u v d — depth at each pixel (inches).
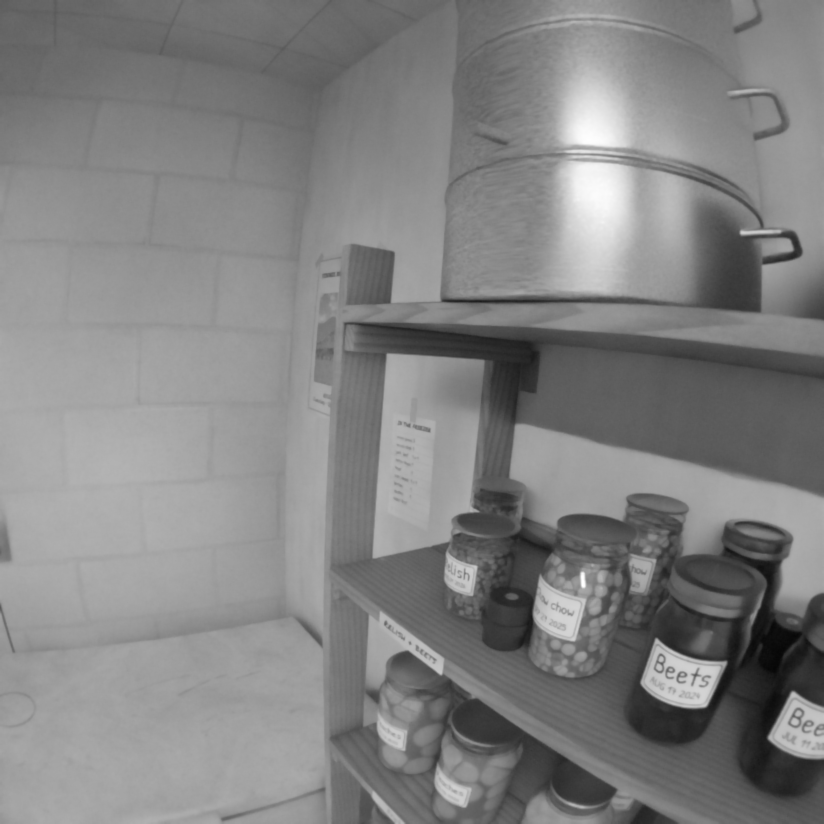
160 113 38.88
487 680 14.39
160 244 42.60
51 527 39.90
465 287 13.76
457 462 32.51
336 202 45.06
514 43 11.24
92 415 41.48
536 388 26.99
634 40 9.52
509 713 13.17
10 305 34.46
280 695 37.09
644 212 10.36
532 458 27.45
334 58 41.23
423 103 33.86
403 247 36.56
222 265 46.94
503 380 27.00
